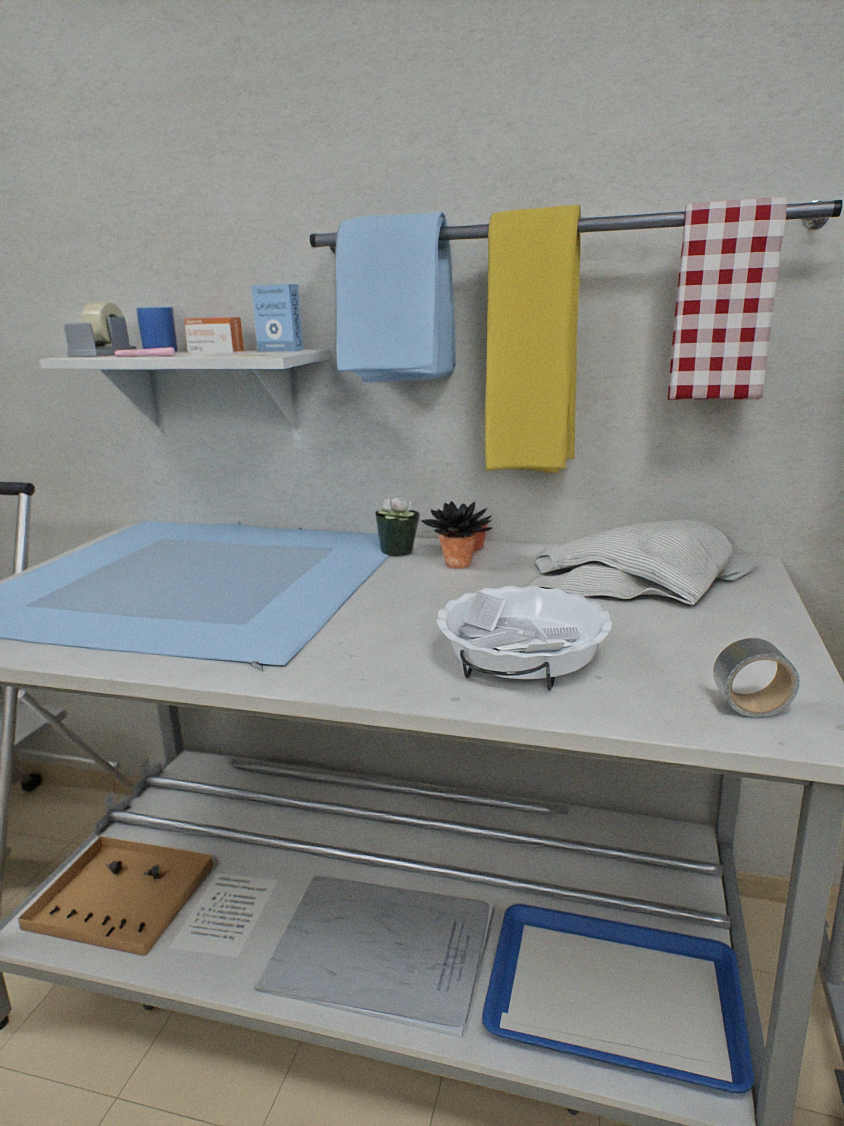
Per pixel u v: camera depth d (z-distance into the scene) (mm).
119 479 2009
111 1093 1490
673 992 1398
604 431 1634
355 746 2093
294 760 2167
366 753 2091
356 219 1505
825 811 964
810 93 1353
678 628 1286
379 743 2068
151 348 1743
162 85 1645
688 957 1470
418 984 1420
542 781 1969
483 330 1632
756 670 1137
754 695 1046
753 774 979
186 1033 1602
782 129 1380
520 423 1518
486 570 1589
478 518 1618
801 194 1404
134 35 1627
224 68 1599
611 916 1576
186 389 1869
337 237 1503
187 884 1696
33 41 1688
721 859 1750
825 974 1527
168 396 1888
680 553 1436
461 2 1447
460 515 1555
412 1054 1319
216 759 2160
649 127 1432
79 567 1682
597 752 990
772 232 1312
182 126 1661
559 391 1480
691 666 1155
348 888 1654
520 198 1529
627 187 1473
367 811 1880
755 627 1281
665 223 1370
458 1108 1439
